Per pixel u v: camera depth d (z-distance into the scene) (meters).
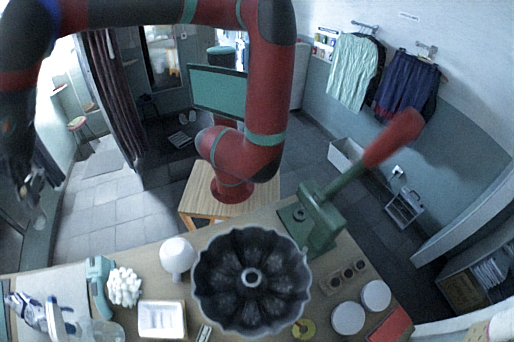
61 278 0.309
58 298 0.262
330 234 0.392
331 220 0.392
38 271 0.291
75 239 1.136
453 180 1.073
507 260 0.548
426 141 1.243
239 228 0.442
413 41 1.040
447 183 1.128
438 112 1.076
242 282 0.353
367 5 1.234
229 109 0.560
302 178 1.877
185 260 0.408
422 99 0.975
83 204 1.403
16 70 0.074
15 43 0.055
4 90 0.070
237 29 0.346
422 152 1.302
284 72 0.341
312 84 2.385
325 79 2.136
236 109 0.548
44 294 0.245
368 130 1.801
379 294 0.378
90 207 1.398
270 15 0.263
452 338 0.171
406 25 1.024
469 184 0.943
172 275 0.422
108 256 0.418
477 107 0.771
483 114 0.741
